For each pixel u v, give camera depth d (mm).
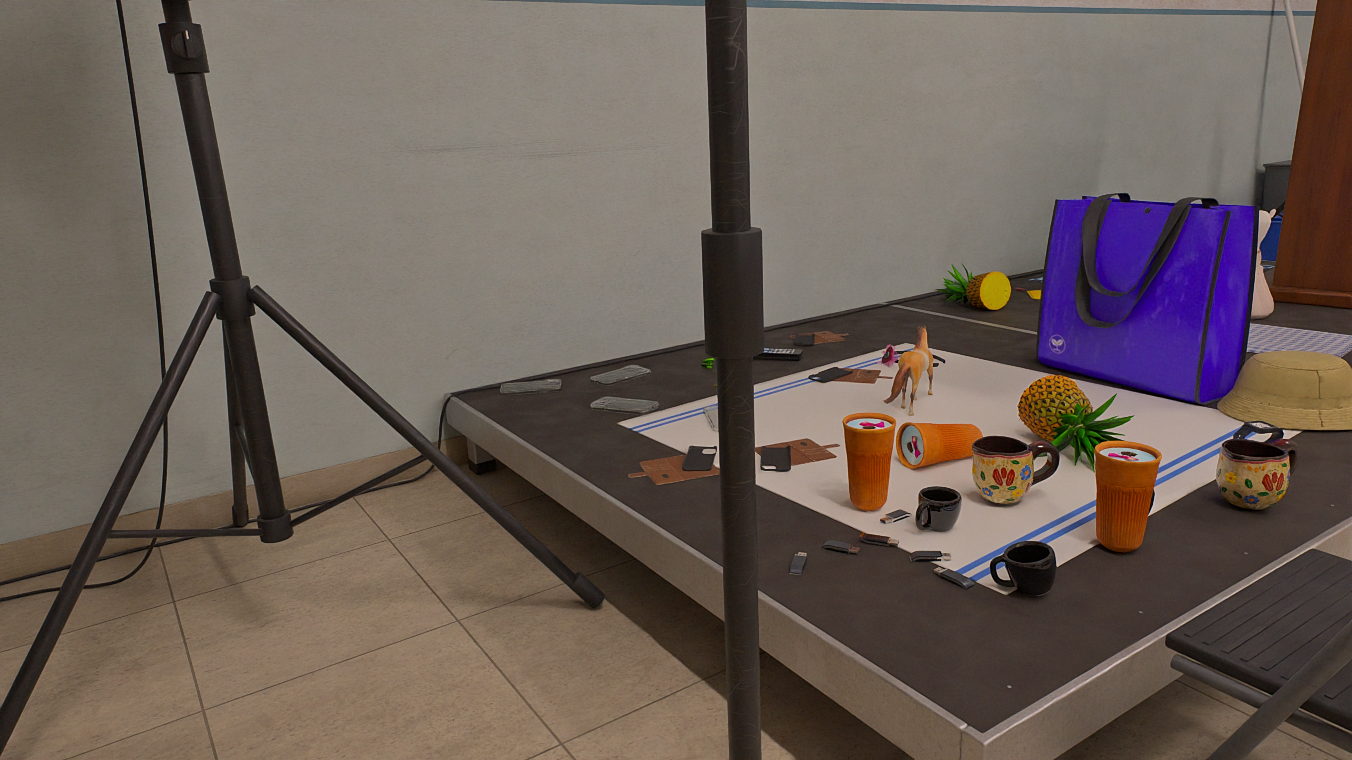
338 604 1665
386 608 1643
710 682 1387
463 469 2276
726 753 1235
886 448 1428
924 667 1068
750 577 477
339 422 2122
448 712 1347
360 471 2166
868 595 1227
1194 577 1239
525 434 1910
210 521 2005
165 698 1417
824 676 1147
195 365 1929
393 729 1316
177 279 1877
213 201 1360
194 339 1355
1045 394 1702
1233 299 1892
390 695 1394
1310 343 2288
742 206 422
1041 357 2196
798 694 1350
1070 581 1241
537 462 1808
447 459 1512
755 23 2526
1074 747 1220
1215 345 1894
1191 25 3683
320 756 1269
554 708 1344
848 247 2905
